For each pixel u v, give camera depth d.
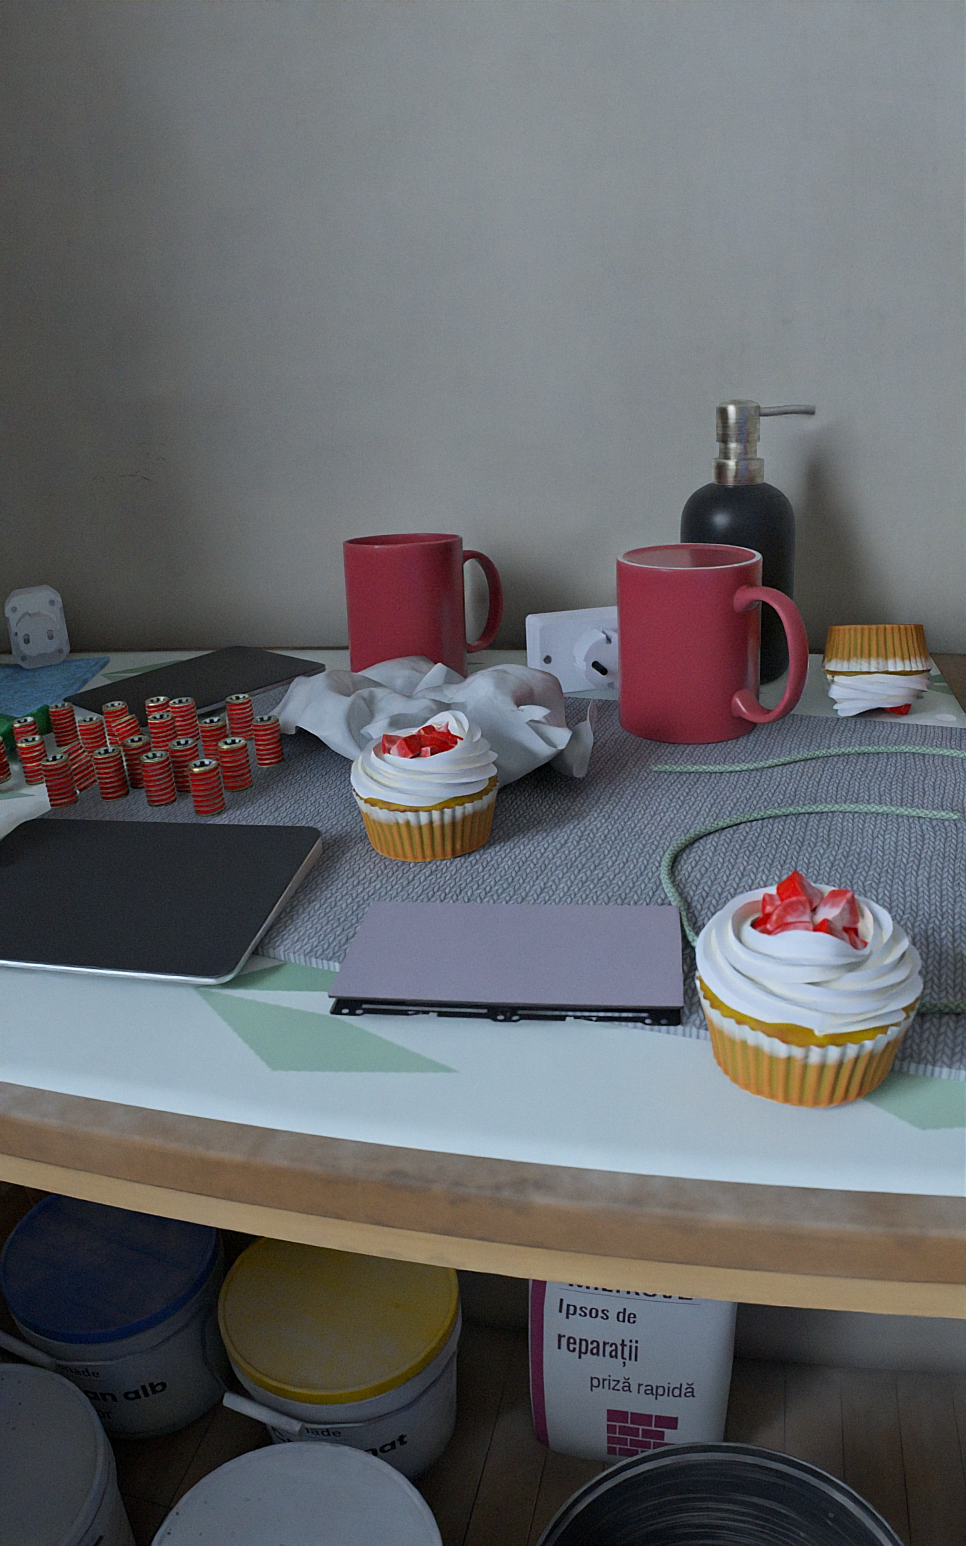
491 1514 0.904
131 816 0.516
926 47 0.586
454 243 0.703
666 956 0.359
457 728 0.465
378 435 0.770
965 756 0.521
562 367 0.721
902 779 0.503
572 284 0.697
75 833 0.474
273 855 0.443
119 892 0.422
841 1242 0.251
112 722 0.625
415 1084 0.317
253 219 0.726
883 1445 0.937
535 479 0.757
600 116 0.649
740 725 0.566
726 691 0.554
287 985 0.373
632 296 0.692
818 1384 1.014
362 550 0.658
